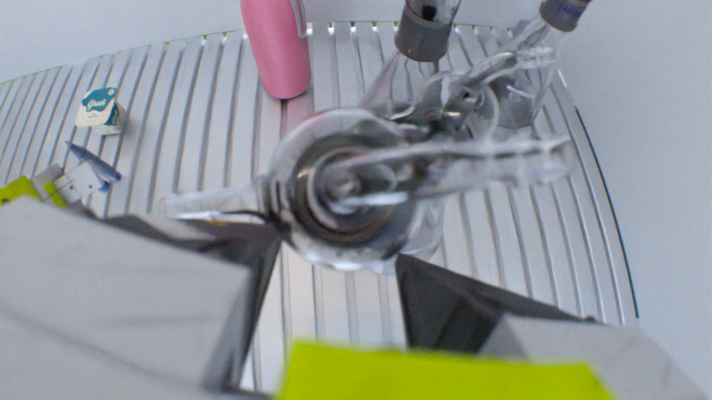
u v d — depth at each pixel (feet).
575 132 1.378
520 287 1.105
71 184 0.558
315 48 1.501
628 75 1.060
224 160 1.268
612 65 1.141
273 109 1.361
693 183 0.807
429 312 0.242
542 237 1.207
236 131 1.317
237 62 1.468
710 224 0.741
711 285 0.724
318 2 1.444
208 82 1.416
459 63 1.497
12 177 1.209
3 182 1.197
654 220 0.993
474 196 1.237
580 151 1.338
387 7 1.502
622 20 1.026
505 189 1.252
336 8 1.491
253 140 1.312
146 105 1.372
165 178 1.231
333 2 1.453
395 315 1.067
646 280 1.022
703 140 0.754
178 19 1.406
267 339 1.024
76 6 1.160
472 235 1.178
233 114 1.395
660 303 0.939
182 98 1.381
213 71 1.443
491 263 1.139
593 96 1.300
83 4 1.163
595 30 1.199
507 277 1.119
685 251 0.841
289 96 1.352
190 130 1.317
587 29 1.250
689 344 0.781
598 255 1.151
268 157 1.275
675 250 0.886
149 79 1.428
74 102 1.381
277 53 1.094
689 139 0.811
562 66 1.498
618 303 1.083
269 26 0.969
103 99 1.181
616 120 1.171
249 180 1.237
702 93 0.735
